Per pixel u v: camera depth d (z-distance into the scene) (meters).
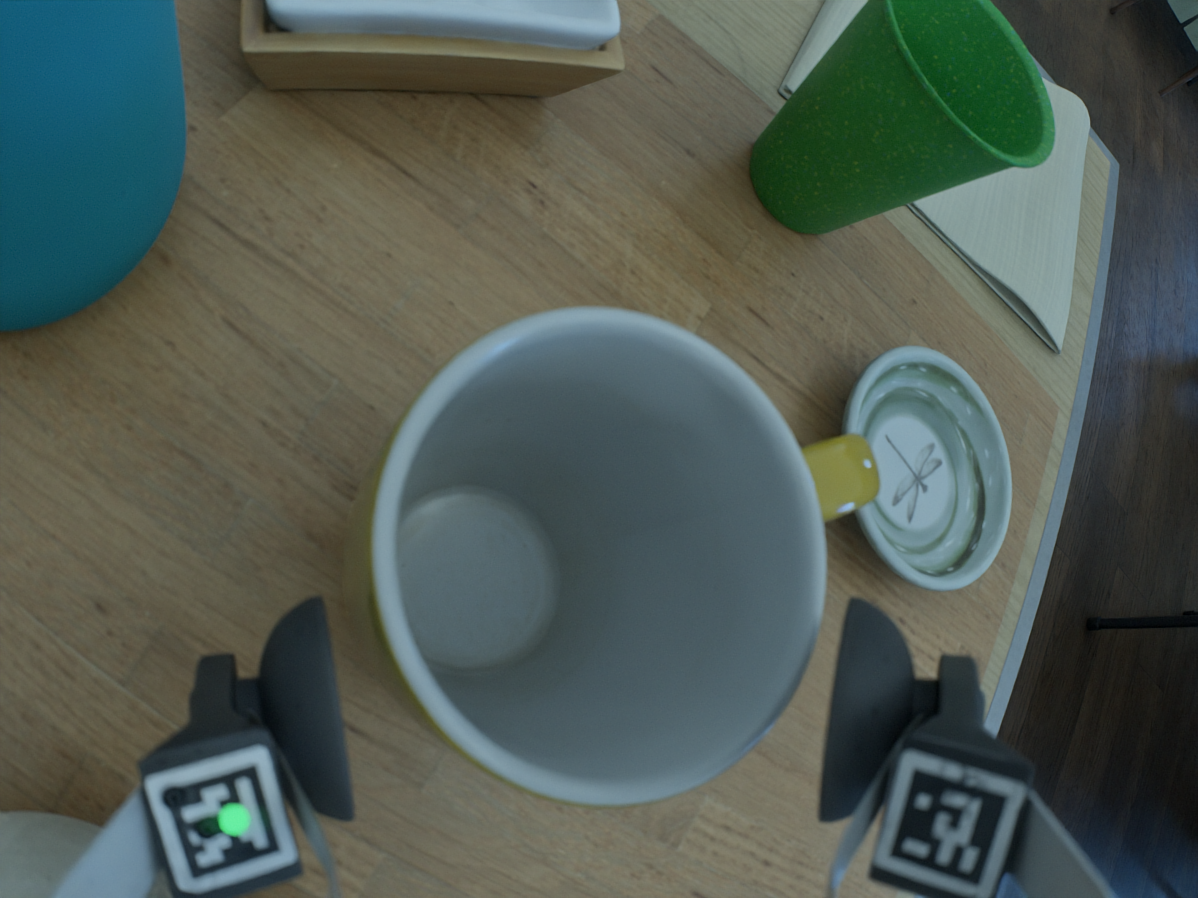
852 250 0.333
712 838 0.250
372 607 0.120
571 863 0.228
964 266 0.374
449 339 0.245
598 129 0.287
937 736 0.099
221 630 0.200
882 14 0.221
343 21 0.202
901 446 0.310
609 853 0.234
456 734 0.118
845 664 0.118
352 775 0.207
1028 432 0.365
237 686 0.123
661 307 0.282
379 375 0.233
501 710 0.195
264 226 0.226
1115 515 1.689
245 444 0.212
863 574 0.299
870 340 0.326
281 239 0.228
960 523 0.314
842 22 0.367
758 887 0.253
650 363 0.160
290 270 0.227
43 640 0.176
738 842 0.254
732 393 0.158
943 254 0.368
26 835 0.117
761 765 0.263
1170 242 2.190
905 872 0.098
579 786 0.126
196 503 0.203
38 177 0.123
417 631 0.217
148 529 0.196
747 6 0.345
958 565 0.300
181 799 0.089
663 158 0.297
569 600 0.231
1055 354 0.397
